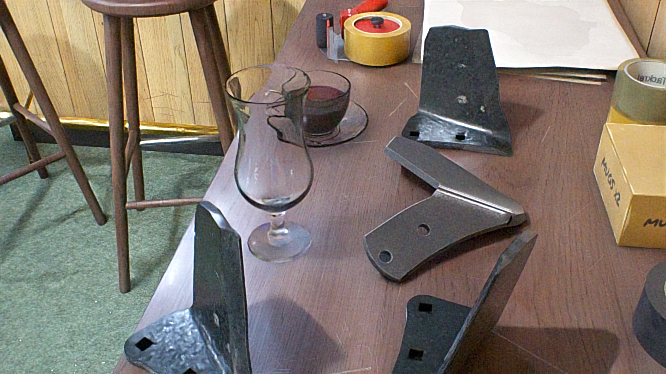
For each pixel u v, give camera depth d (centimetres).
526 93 104.0
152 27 203.8
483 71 90.5
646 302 62.2
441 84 94.1
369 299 68.9
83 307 172.2
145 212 203.8
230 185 85.3
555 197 82.5
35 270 183.5
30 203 208.1
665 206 71.4
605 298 68.6
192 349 62.5
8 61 218.2
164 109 219.7
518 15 125.3
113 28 144.6
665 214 71.9
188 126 207.0
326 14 116.0
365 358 62.8
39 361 158.1
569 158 89.4
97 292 176.5
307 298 69.2
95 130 212.3
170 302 68.9
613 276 71.2
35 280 180.4
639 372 61.0
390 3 135.0
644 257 73.5
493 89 90.9
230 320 57.8
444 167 83.7
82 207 206.2
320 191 84.0
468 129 93.5
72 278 180.9
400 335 65.0
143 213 203.4
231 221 79.4
